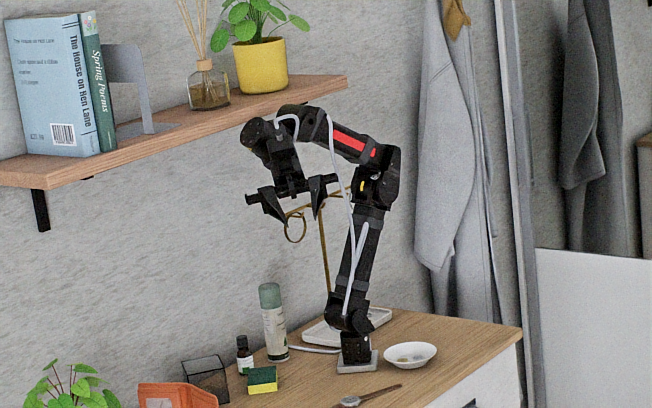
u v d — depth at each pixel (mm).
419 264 3147
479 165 3033
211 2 2492
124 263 2360
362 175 2472
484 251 3089
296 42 2707
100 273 2314
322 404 2336
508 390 2591
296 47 2709
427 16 2964
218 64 2521
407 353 2507
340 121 2850
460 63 2987
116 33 2301
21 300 2173
